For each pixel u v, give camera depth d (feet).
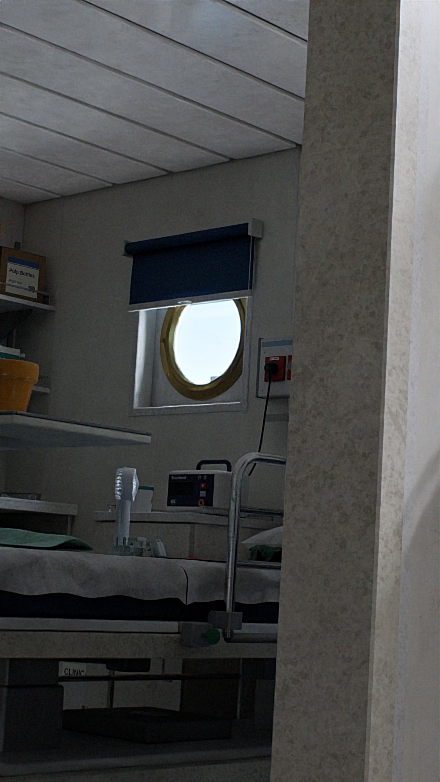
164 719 11.080
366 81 4.876
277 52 13.274
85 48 13.450
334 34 5.005
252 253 16.303
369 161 4.819
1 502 16.928
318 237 4.927
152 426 17.125
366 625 4.563
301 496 4.820
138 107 15.076
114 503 17.392
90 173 17.688
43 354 18.706
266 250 16.255
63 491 18.062
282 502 15.578
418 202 4.895
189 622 9.665
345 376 4.762
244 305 16.723
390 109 4.787
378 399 4.655
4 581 8.463
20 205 19.328
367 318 4.732
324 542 4.725
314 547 4.751
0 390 9.941
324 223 4.917
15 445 10.533
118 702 14.796
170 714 11.511
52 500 18.182
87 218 18.480
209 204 16.986
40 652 8.688
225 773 10.446
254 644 10.136
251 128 15.595
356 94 4.898
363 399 4.697
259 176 16.490
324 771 4.595
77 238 18.561
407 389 4.746
